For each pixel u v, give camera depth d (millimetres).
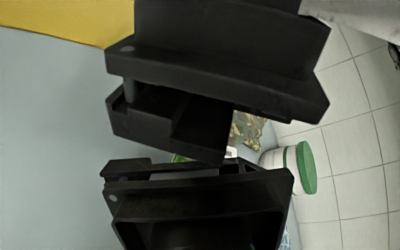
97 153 182
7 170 112
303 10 63
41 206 126
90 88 193
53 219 130
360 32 385
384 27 52
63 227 135
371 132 405
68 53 179
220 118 75
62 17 175
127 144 212
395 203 366
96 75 201
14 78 130
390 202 376
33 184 126
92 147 179
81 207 153
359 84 412
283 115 51
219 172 111
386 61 356
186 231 75
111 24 229
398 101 351
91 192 165
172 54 55
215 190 94
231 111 80
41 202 127
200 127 70
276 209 78
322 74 470
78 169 162
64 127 162
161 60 51
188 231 75
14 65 131
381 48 359
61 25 174
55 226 130
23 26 139
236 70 52
